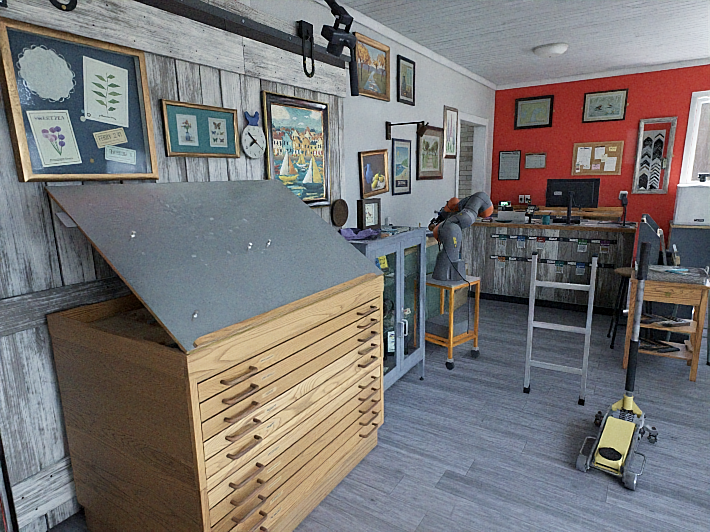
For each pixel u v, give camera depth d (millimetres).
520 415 2848
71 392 1822
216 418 1489
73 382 1796
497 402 3010
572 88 6347
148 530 1694
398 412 2907
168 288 1519
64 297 1917
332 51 1590
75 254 1962
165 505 1595
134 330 1820
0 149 1710
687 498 2131
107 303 1986
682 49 5110
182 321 1437
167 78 2248
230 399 1535
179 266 1630
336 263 2192
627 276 3726
